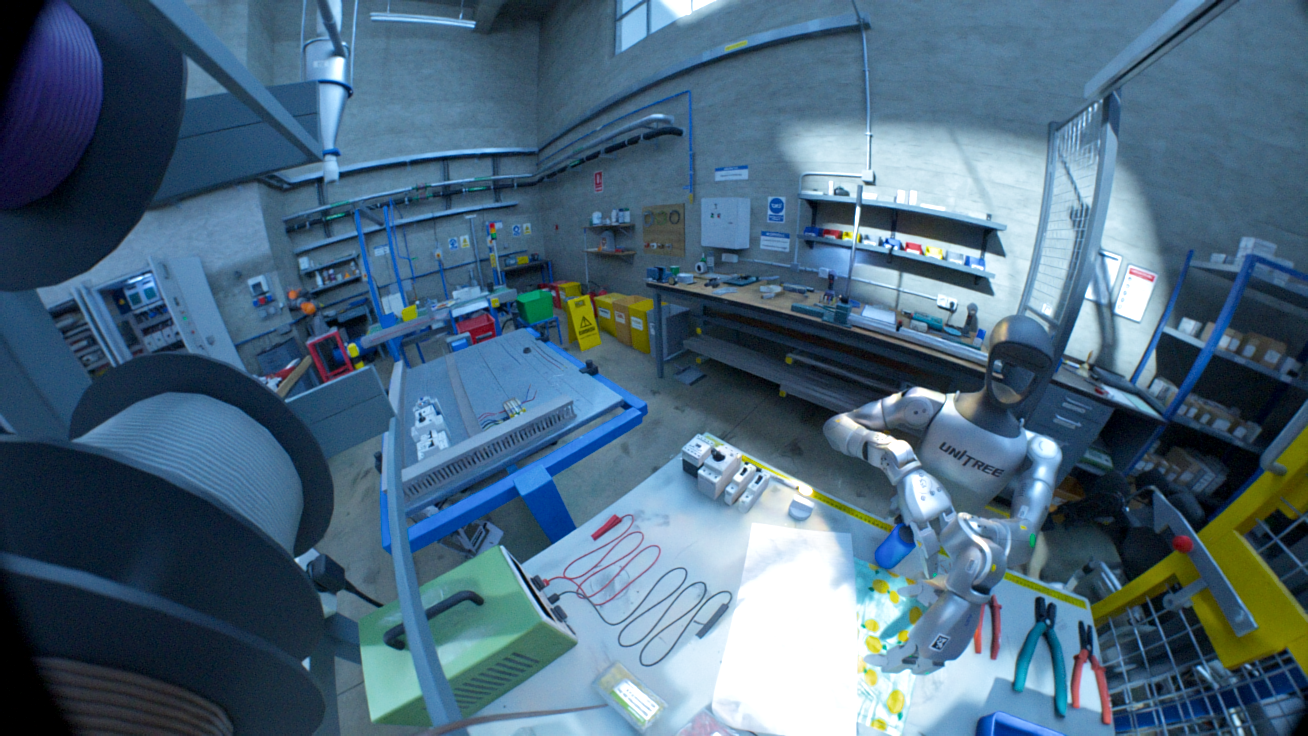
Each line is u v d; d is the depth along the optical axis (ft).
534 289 17.420
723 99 6.353
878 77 3.726
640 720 0.558
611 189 10.804
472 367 3.264
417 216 10.271
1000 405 0.957
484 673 0.487
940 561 1.044
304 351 6.118
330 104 2.397
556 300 15.227
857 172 5.061
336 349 7.969
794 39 4.338
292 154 0.221
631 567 1.318
